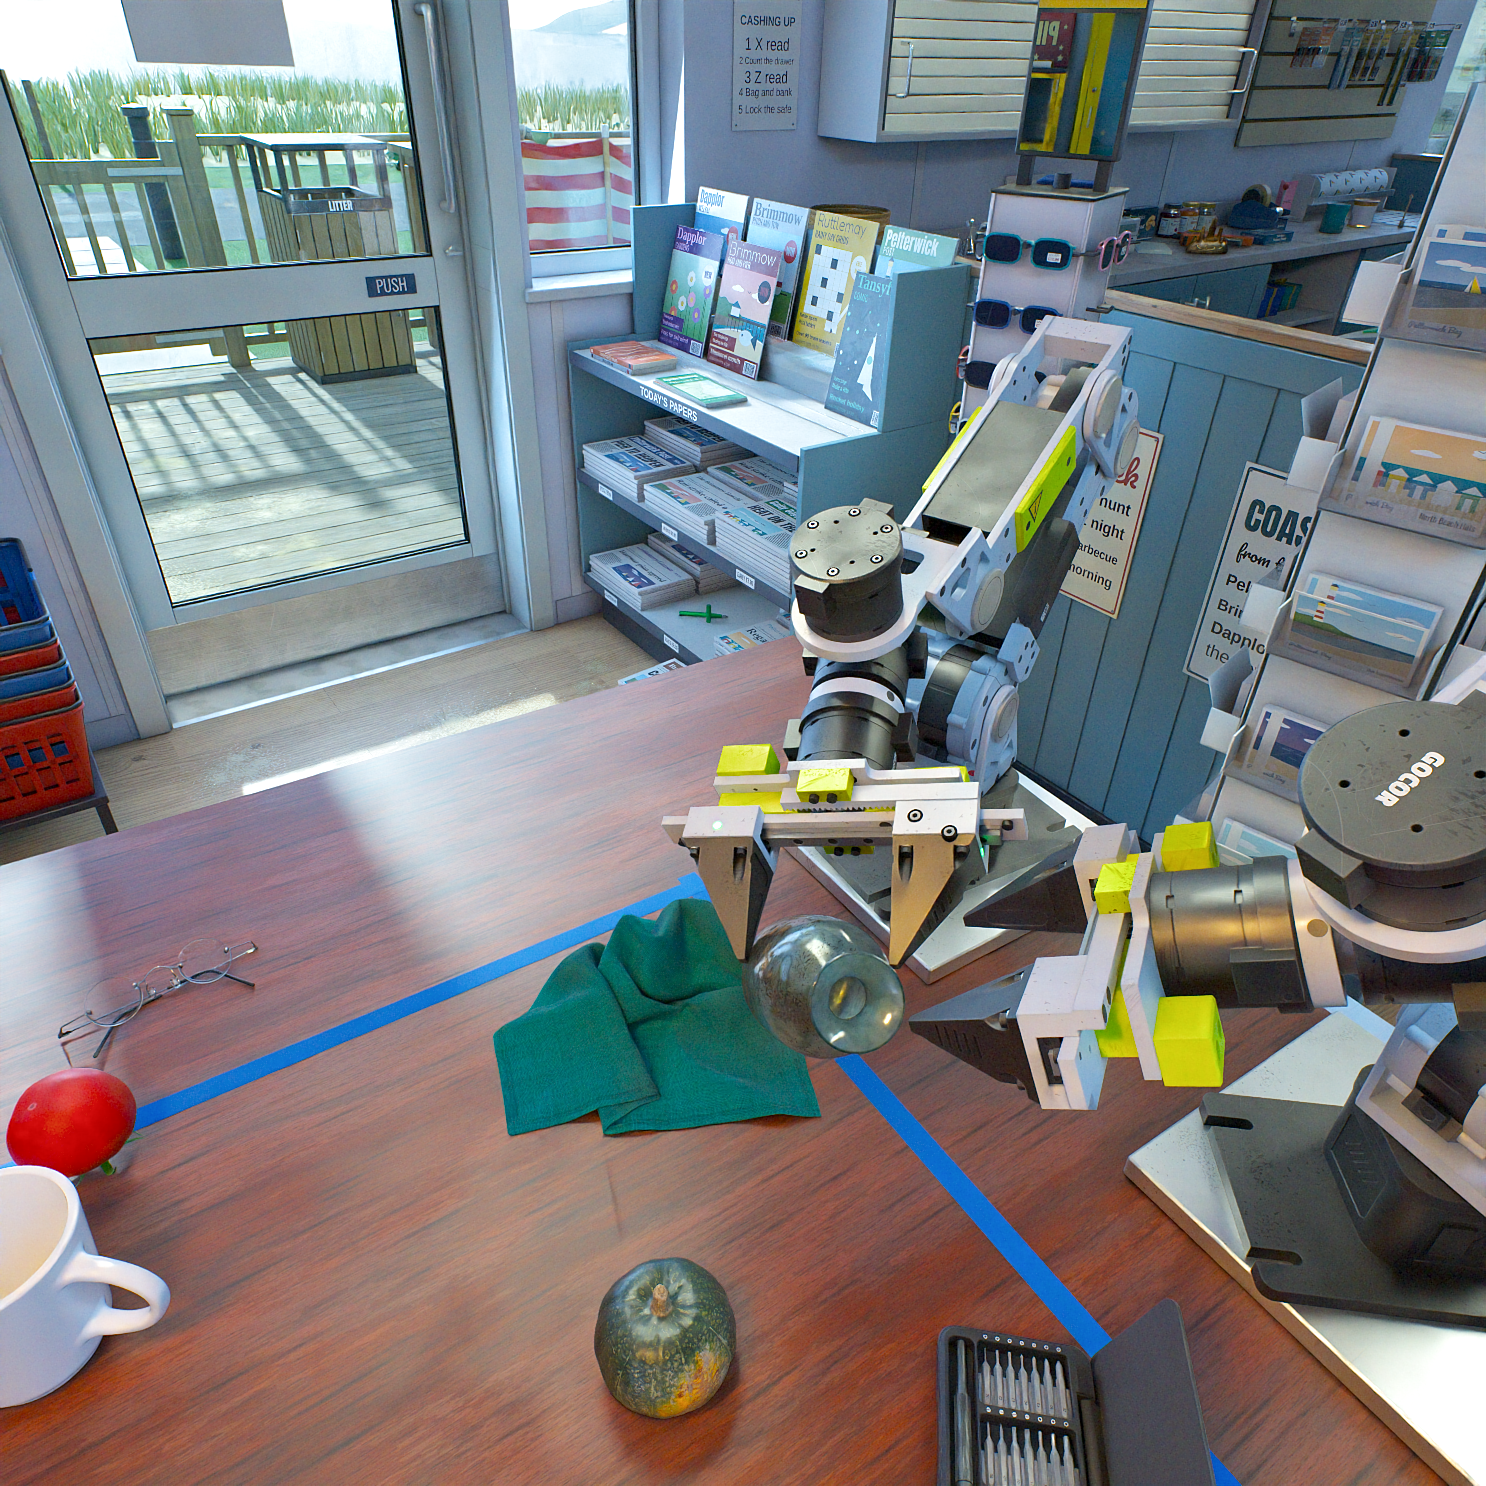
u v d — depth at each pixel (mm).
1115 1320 579
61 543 2262
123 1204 621
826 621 558
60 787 2055
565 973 756
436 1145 657
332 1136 661
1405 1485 519
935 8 2632
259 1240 604
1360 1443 534
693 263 2639
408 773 984
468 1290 583
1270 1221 601
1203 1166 640
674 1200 630
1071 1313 581
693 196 2734
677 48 2563
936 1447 525
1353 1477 521
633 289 2723
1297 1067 705
